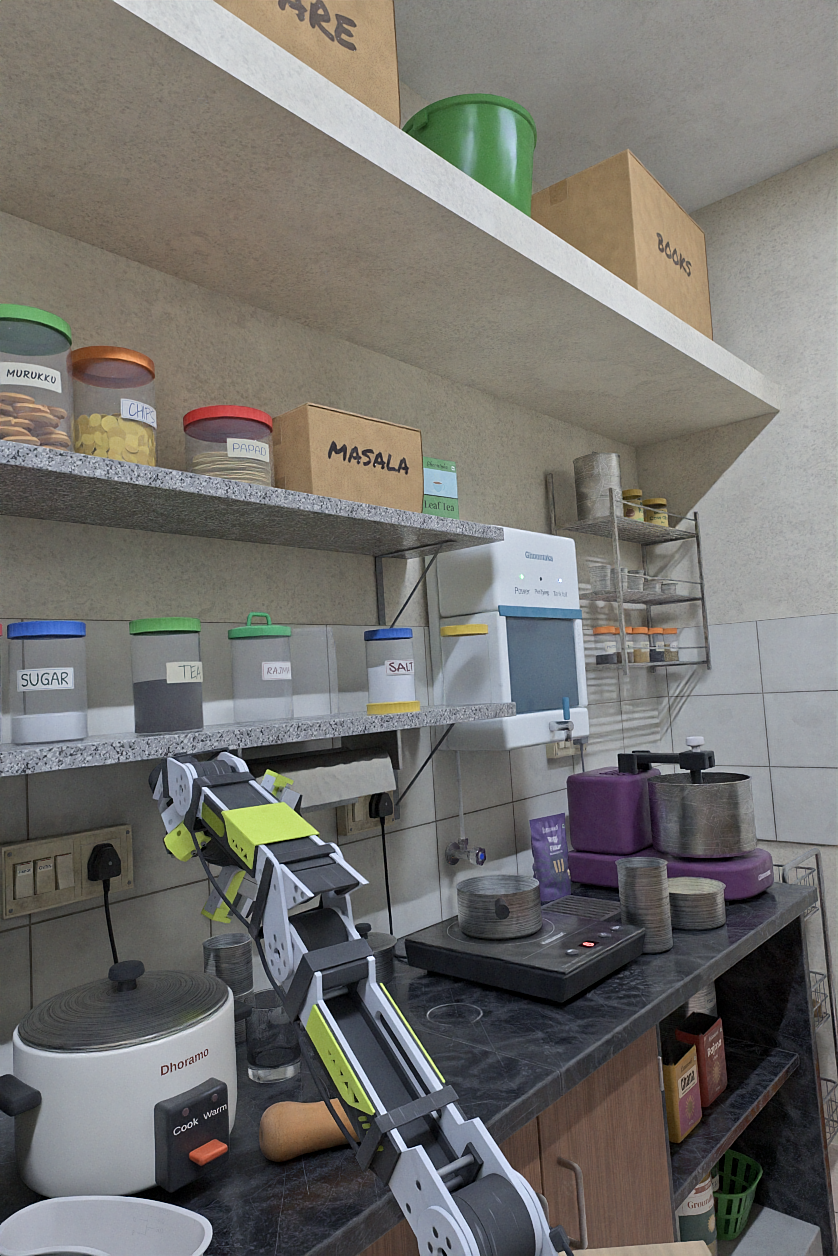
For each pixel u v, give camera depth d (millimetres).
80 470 1044
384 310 1681
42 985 1206
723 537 2623
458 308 1693
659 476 2766
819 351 2445
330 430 1430
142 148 1151
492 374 2067
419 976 1521
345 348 1811
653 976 1452
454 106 1638
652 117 2236
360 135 1195
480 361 1978
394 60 1336
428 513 1696
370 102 1289
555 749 2217
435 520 1560
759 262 2562
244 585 1550
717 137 2339
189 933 1389
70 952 1240
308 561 1674
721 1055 1820
